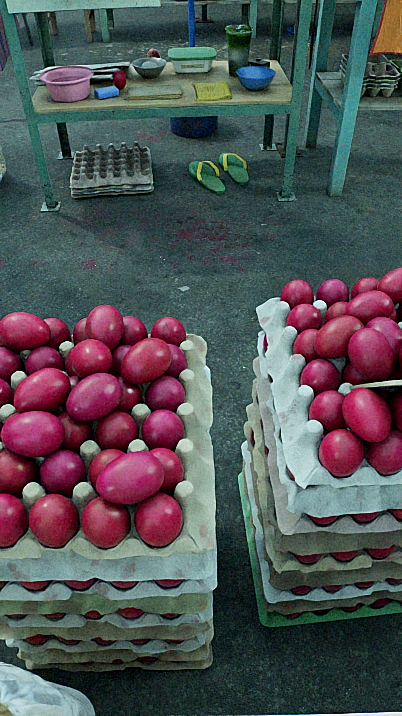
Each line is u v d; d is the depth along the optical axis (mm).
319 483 513
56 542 454
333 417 526
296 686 773
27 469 488
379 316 593
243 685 775
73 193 1811
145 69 1684
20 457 488
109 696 766
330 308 641
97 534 442
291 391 595
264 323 685
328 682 776
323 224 1695
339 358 592
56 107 1556
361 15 1413
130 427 517
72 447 515
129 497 439
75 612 585
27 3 1330
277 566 672
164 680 781
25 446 472
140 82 1707
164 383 546
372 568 714
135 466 440
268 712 749
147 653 744
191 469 517
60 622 624
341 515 595
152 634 668
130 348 552
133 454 451
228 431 1114
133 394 548
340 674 783
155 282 1485
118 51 3160
